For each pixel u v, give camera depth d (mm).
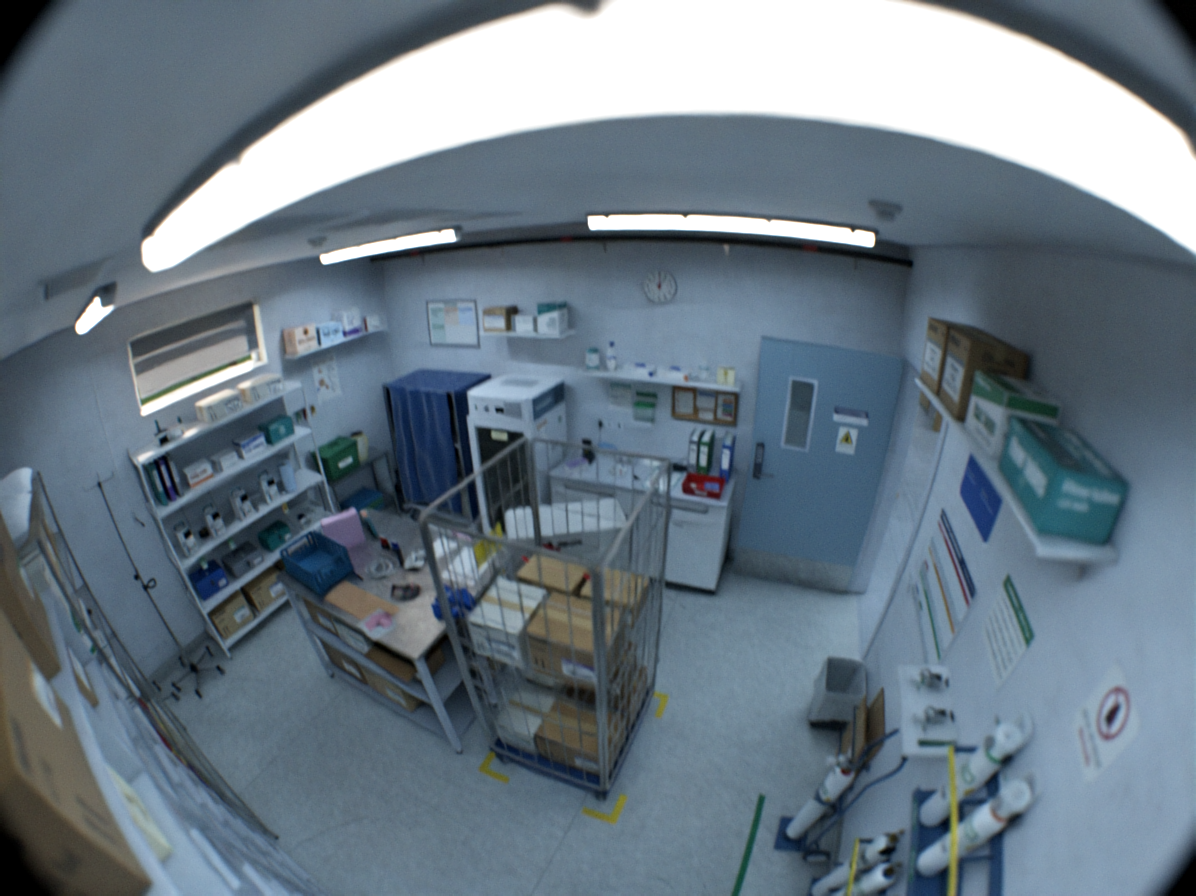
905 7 124
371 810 1871
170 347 2392
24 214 132
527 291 3883
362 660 2338
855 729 1978
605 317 3727
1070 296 780
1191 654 212
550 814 2009
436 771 2204
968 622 1273
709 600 3642
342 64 248
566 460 3953
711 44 181
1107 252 549
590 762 2045
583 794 2137
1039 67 102
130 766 496
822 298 3039
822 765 2159
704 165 897
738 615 3461
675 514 3470
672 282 3383
